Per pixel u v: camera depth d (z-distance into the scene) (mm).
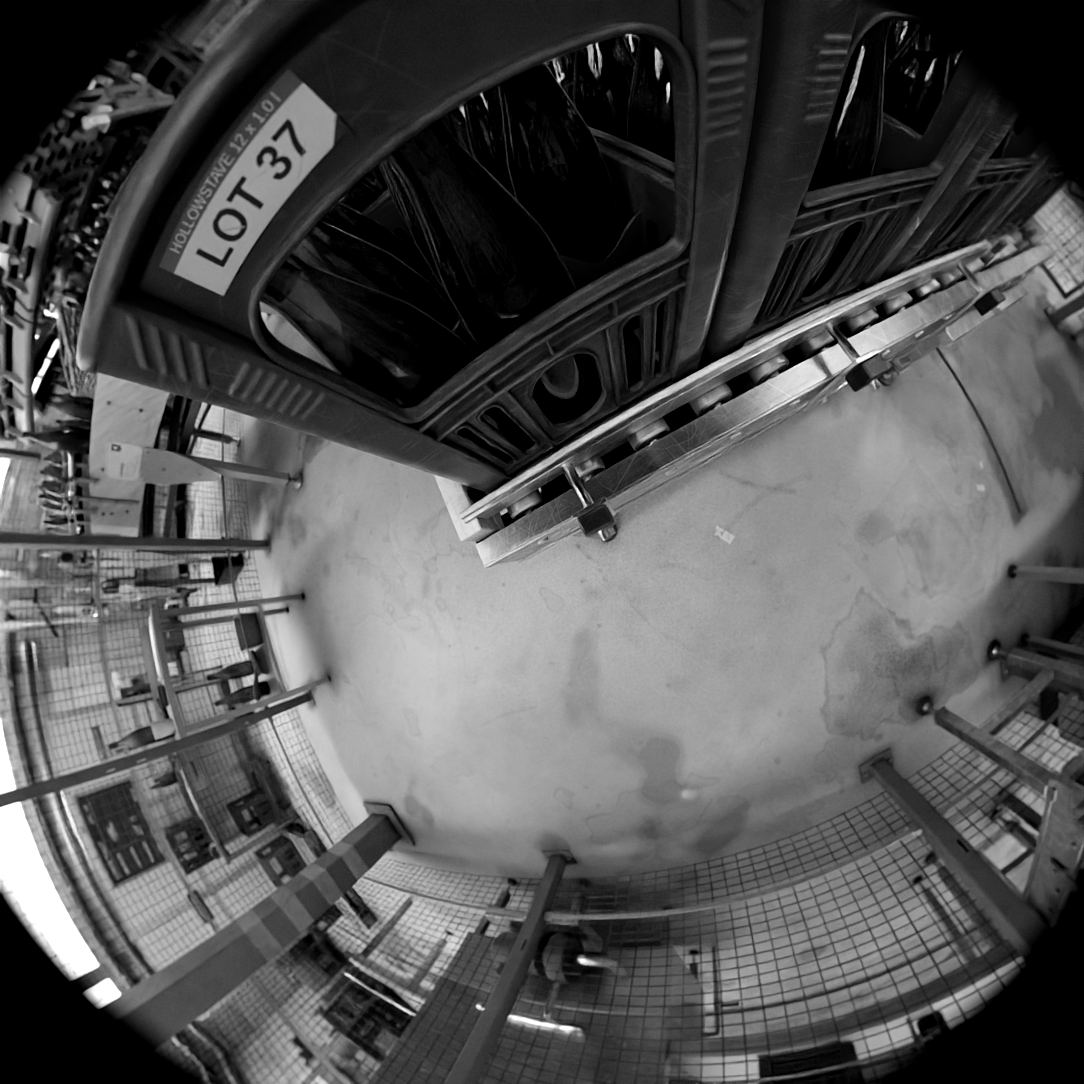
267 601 1310
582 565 974
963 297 139
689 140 62
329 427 142
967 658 465
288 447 1684
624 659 915
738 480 813
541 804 989
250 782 1827
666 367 261
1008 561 405
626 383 256
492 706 1074
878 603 634
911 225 94
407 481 1251
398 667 1246
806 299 208
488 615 1089
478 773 1090
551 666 998
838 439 695
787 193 85
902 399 594
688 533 863
